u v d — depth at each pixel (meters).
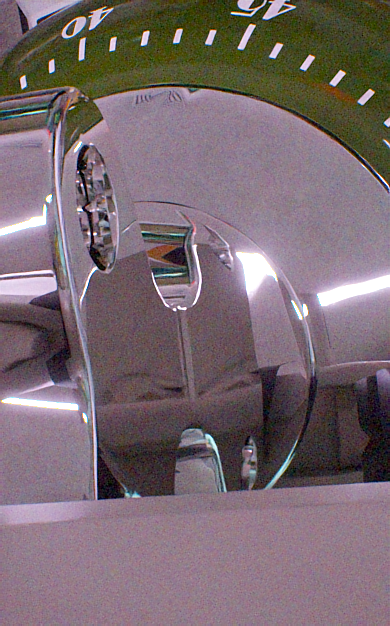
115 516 0.073
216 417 0.126
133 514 0.073
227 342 0.125
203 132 0.131
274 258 0.126
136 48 0.138
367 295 0.127
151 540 0.069
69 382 0.100
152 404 0.114
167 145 0.132
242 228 0.128
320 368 0.127
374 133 0.131
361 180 0.129
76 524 0.072
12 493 0.100
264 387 0.125
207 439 0.126
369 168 0.132
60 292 0.098
